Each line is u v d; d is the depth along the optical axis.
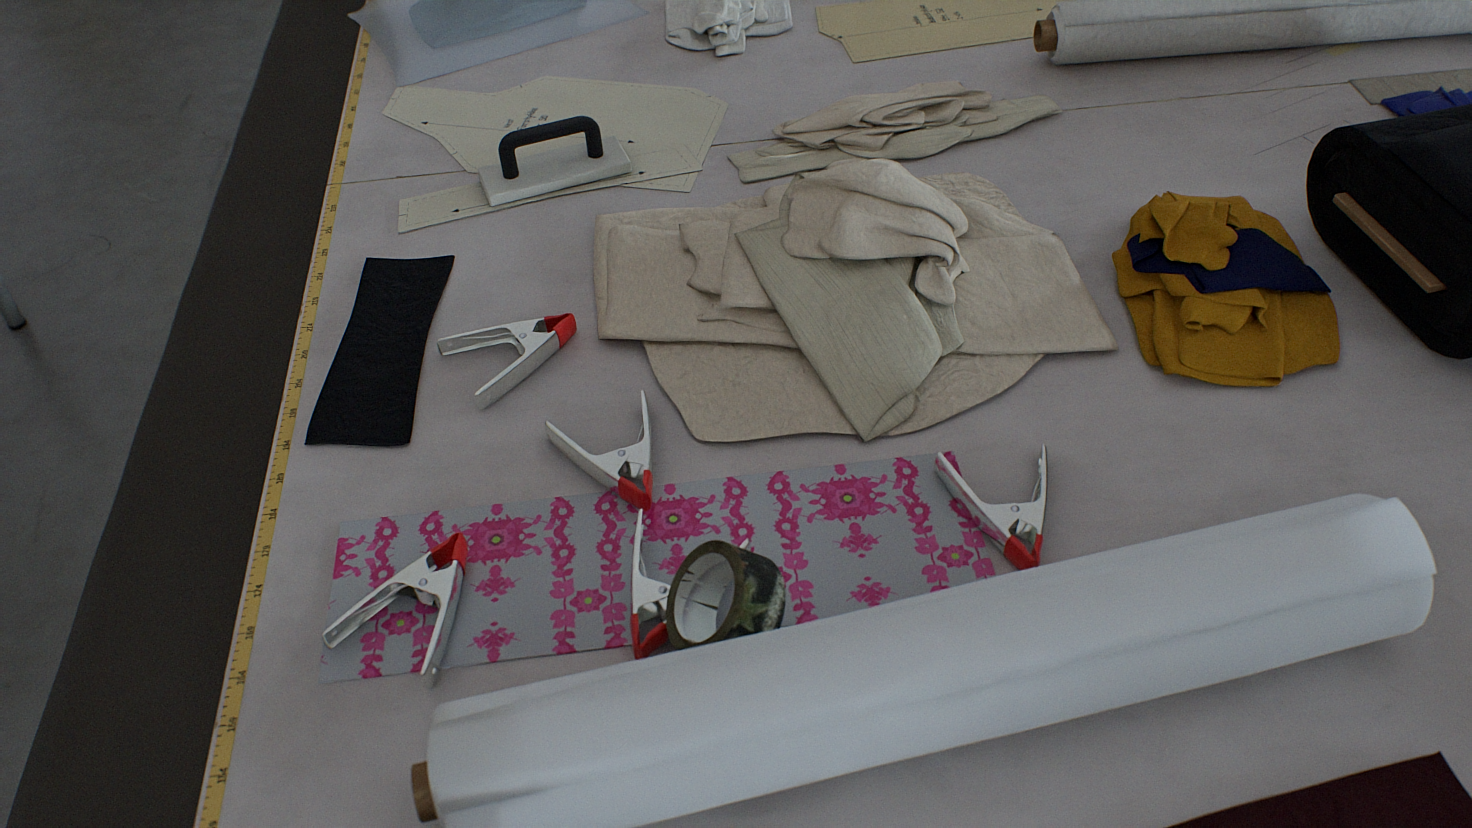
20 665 2.231
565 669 1.116
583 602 1.166
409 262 1.555
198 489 2.519
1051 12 1.815
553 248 1.571
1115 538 1.196
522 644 1.134
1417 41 1.853
